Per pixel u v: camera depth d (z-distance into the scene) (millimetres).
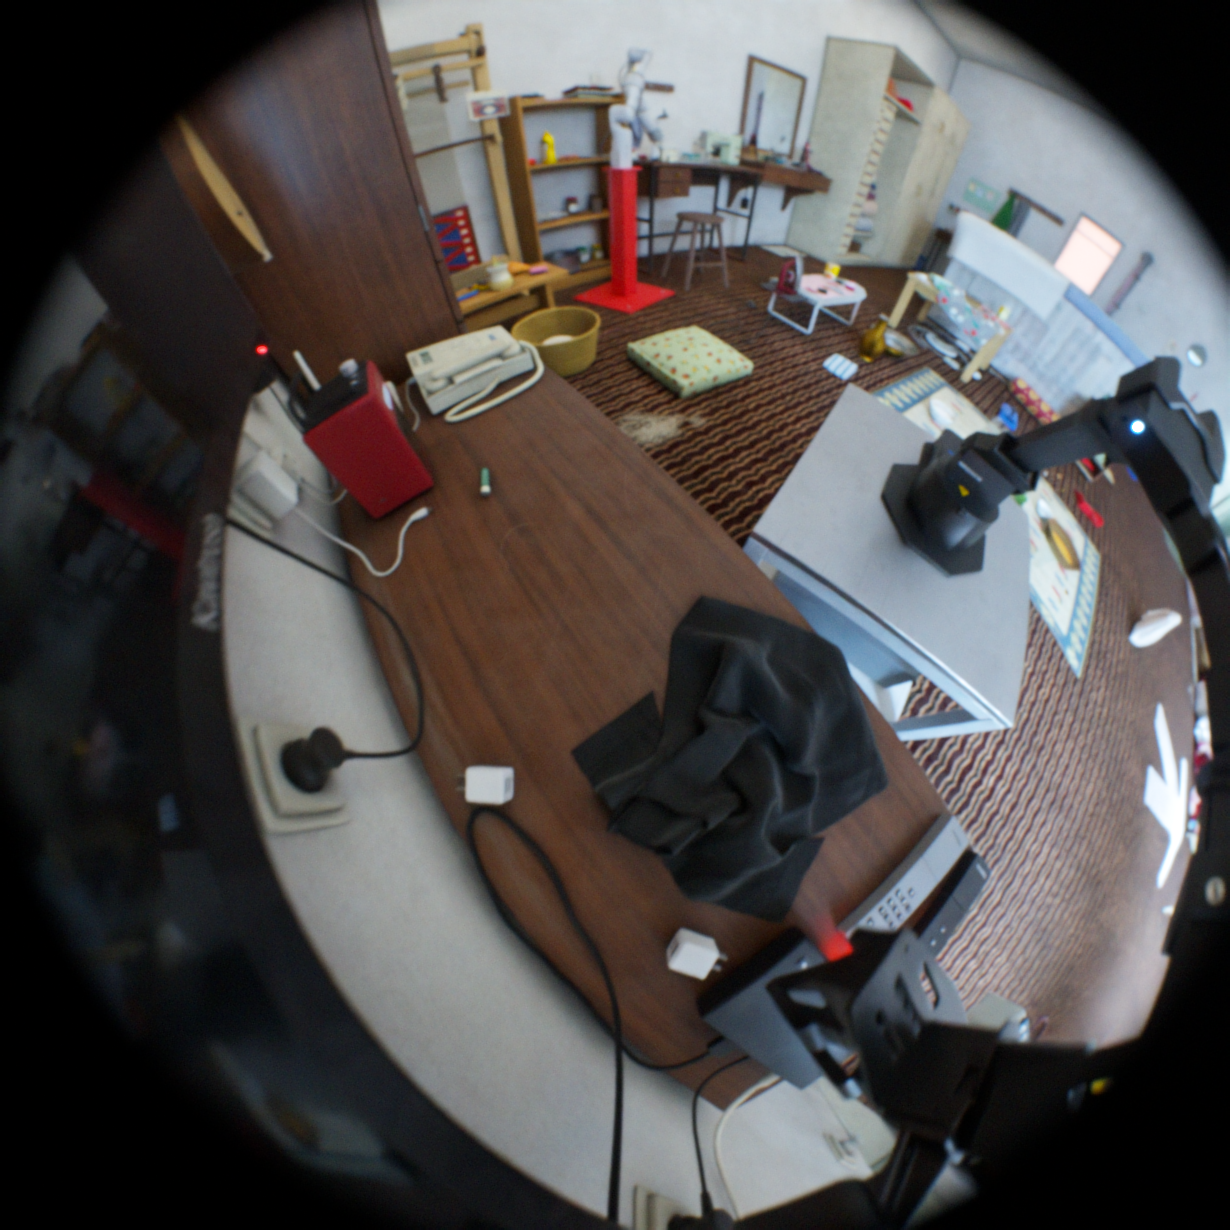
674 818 270
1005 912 536
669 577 375
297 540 316
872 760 283
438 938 179
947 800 709
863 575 397
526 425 466
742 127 1160
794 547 410
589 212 1423
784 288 1304
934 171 1280
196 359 83
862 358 1457
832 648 326
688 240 2008
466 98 553
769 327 1521
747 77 760
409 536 397
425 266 408
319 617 300
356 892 149
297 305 308
